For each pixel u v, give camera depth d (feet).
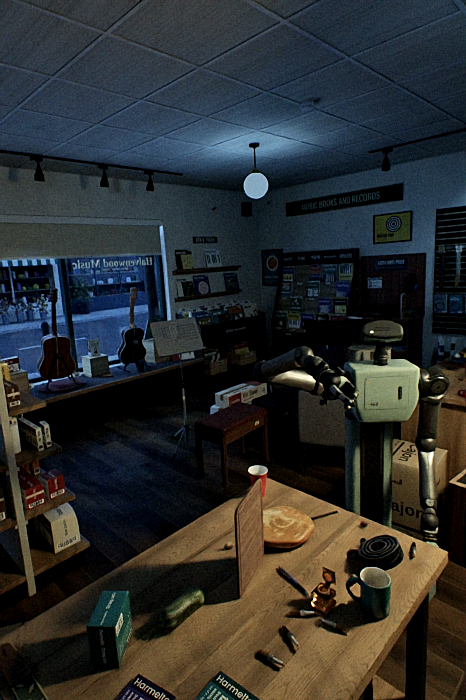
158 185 19.523
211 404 17.418
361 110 11.305
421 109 11.505
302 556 4.471
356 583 4.068
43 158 14.180
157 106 10.177
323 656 3.340
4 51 7.268
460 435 8.626
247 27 6.961
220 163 16.412
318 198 21.425
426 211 17.966
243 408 11.994
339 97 10.280
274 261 24.093
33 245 15.977
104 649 3.318
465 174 16.721
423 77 9.388
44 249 16.276
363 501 7.293
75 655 3.475
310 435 10.919
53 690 3.194
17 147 12.803
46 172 15.962
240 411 11.783
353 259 20.261
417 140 14.595
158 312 26.944
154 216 19.521
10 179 15.110
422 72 9.120
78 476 11.980
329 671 3.216
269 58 8.079
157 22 6.669
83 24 6.580
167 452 13.184
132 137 12.484
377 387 6.253
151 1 6.131
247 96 9.883
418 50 8.108
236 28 6.972
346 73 8.945
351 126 12.671
